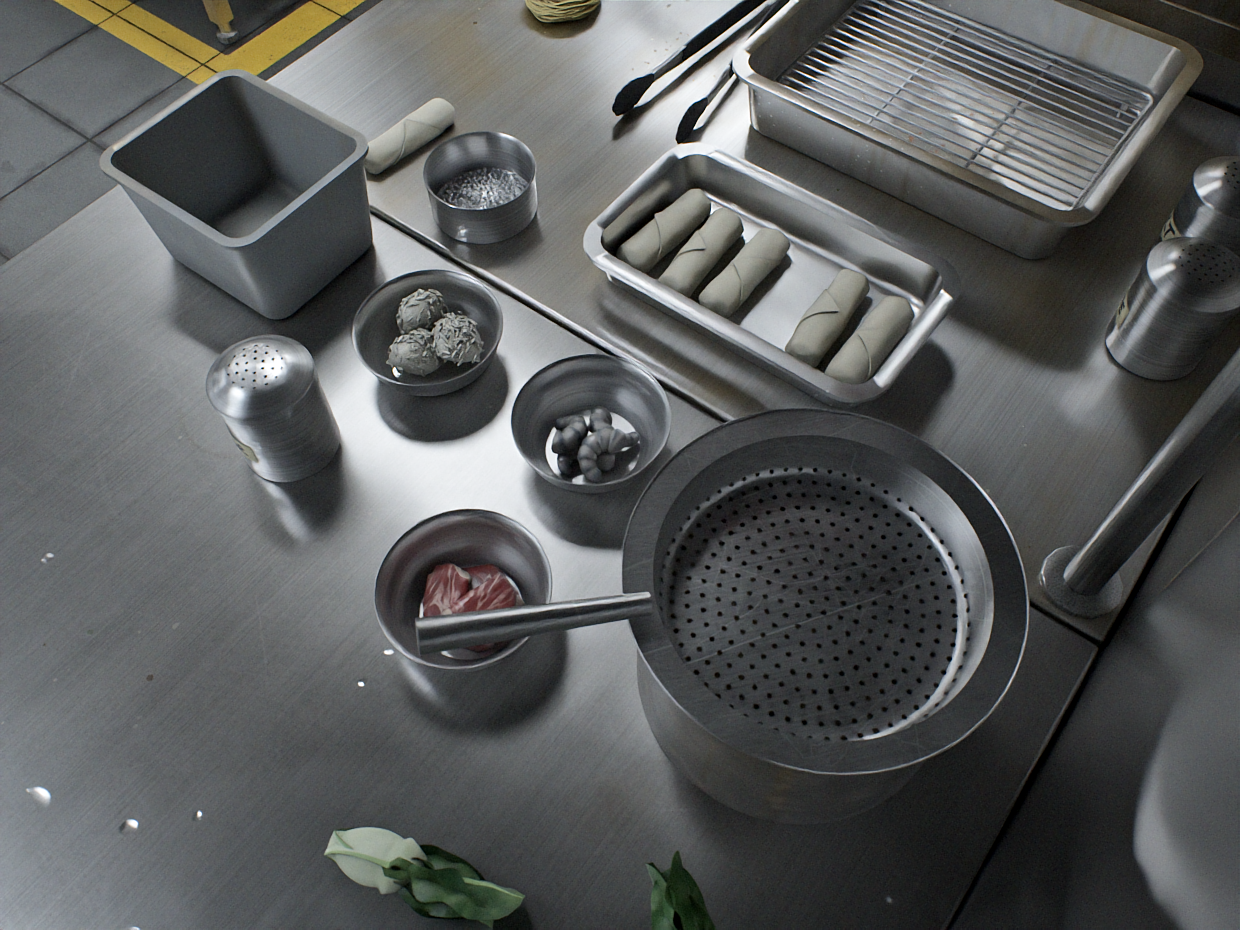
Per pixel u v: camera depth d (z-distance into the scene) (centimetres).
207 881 58.6
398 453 73.9
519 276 82.8
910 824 59.8
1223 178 75.1
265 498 72.1
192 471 73.3
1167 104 83.2
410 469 73.2
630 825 60.0
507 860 59.0
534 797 60.9
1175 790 33.5
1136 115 91.5
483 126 92.5
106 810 60.8
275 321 80.6
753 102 88.7
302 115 79.1
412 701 64.1
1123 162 79.6
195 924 57.4
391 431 75.0
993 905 50.0
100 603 67.9
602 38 99.0
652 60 97.1
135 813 60.7
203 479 73.0
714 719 49.4
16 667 65.6
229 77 81.1
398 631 64.6
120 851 59.6
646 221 84.5
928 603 56.3
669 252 83.5
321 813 60.6
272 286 76.6
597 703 63.9
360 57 97.9
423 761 62.1
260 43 227.6
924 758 48.1
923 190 83.9
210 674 65.2
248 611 67.5
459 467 73.2
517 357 78.4
